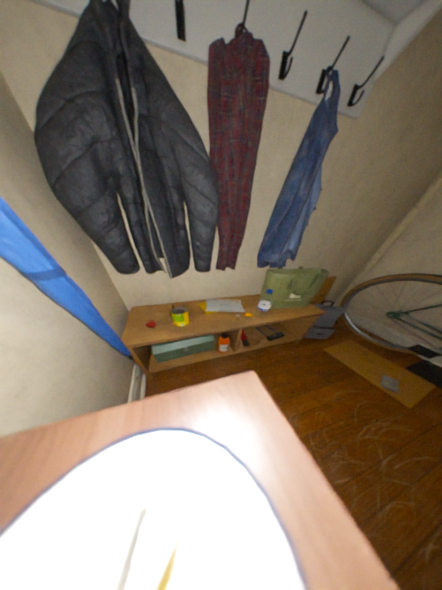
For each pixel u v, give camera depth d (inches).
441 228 37.02
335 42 18.19
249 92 17.06
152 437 3.96
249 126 19.11
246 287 43.22
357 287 44.49
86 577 2.82
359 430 26.86
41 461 4.33
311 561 3.17
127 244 22.81
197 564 2.98
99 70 12.78
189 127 15.19
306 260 42.75
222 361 39.60
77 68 12.31
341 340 49.25
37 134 13.82
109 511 3.40
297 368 38.51
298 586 2.31
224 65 15.53
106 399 19.86
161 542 3.17
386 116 25.18
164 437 4.03
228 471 3.68
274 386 33.82
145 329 27.20
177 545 3.06
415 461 23.44
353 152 27.44
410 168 32.77
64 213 19.40
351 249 45.02
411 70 22.24
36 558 2.79
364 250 47.05
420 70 22.52
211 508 3.48
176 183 19.86
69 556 2.91
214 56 14.75
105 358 21.77
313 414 28.93
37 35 13.62
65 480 3.17
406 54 20.99
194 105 18.76
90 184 16.21
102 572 2.88
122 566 2.86
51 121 13.31
